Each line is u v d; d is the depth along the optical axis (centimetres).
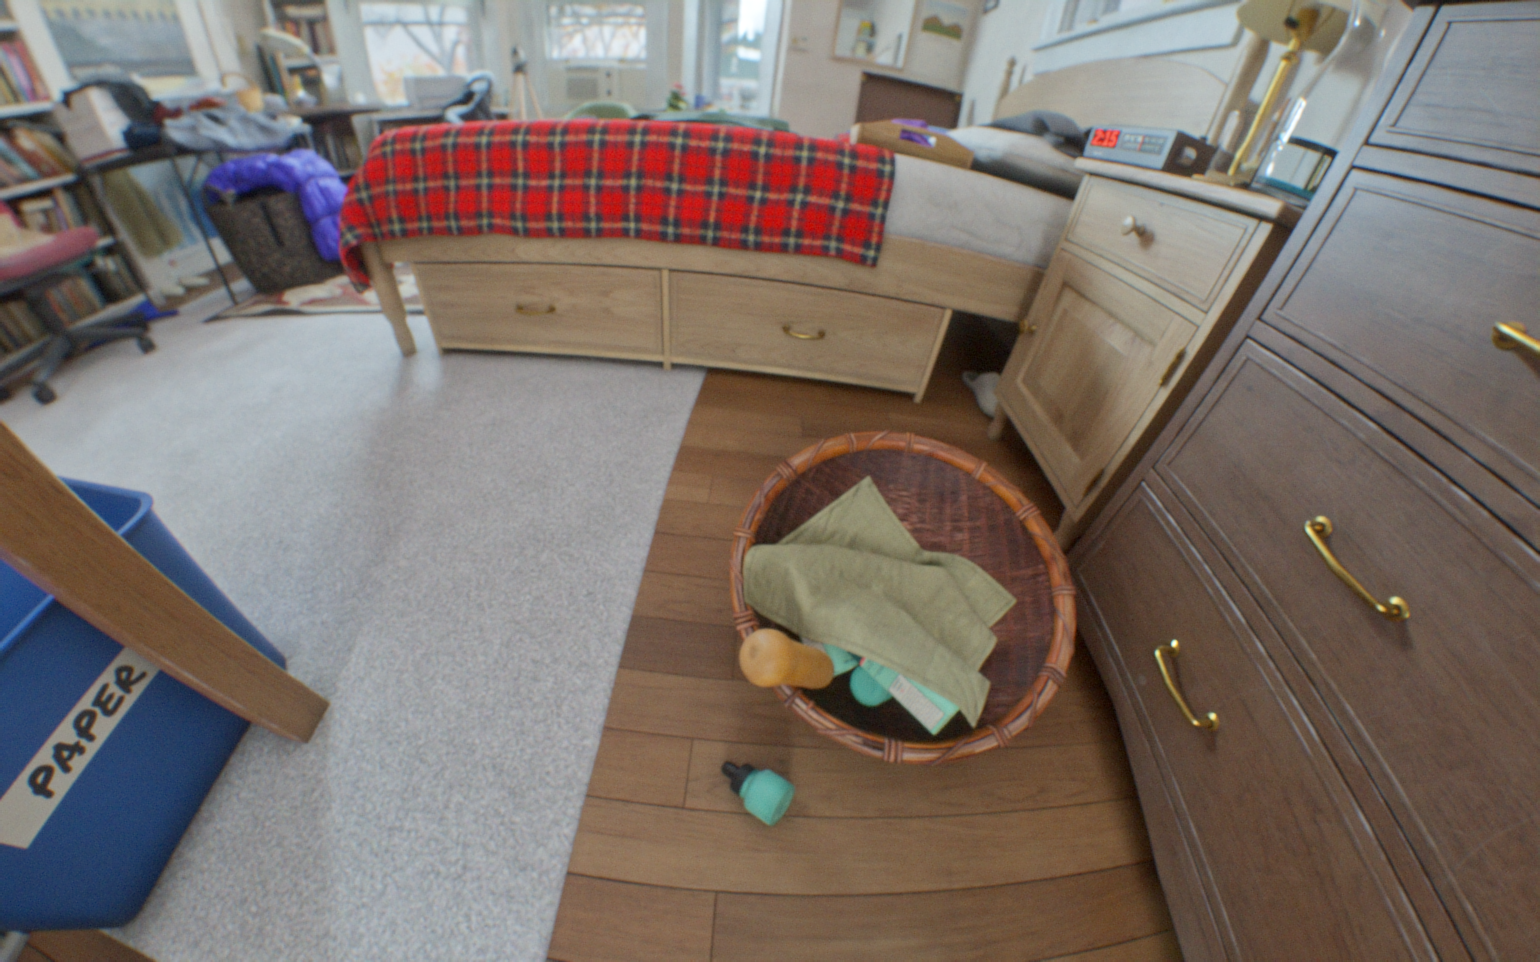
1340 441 26.7
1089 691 60.4
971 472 67.5
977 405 123.4
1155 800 40.1
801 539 66.7
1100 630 54.4
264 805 34.4
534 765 45.2
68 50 76.2
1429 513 19.9
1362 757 21.7
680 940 35.5
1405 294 21.1
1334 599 26.2
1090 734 55.2
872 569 64.2
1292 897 23.3
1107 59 94.4
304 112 143.9
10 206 76.1
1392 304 22.1
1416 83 17.1
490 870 36.5
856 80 223.0
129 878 22.8
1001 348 163.4
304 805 35.8
